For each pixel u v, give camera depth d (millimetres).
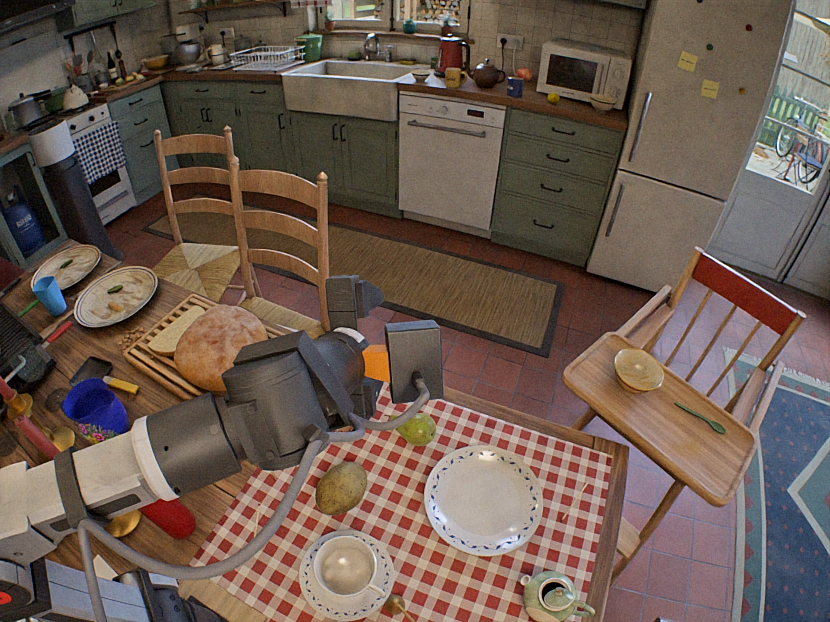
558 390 1748
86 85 2417
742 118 1471
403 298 2164
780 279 2382
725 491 620
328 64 2623
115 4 2213
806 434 1495
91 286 1008
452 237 2610
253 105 2583
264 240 2545
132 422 731
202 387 746
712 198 1760
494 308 2123
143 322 941
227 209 1631
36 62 2061
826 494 1251
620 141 1853
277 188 1212
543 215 2280
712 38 1336
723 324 920
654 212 1937
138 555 178
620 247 2137
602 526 614
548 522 624
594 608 514
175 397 785
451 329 2013
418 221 2743
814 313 2167
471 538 597
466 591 544
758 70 1314
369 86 2161
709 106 1516
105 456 222
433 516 618
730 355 1889
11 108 1929
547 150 2042
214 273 1575
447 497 651
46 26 2018
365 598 527
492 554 571
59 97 2181
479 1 2156
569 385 814
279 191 1216
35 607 185
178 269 1595
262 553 574
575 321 2072
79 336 894
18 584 168
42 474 203
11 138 1853
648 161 1800
